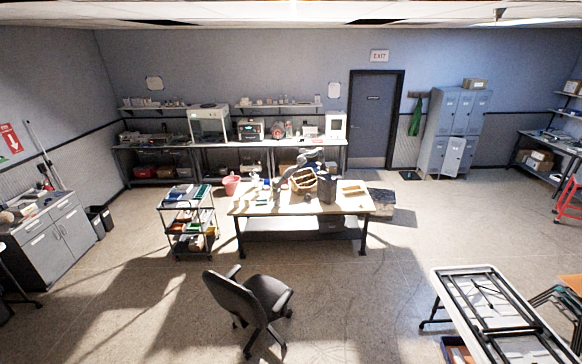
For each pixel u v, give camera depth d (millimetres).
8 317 2672
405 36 4595
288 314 2664
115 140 4844
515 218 4213
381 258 3465
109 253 3555
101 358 2365
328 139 4978
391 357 2365
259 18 2524
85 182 4142
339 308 2815
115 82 4778
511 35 4645
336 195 3268
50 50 3627
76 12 1970
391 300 2896
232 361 2342
